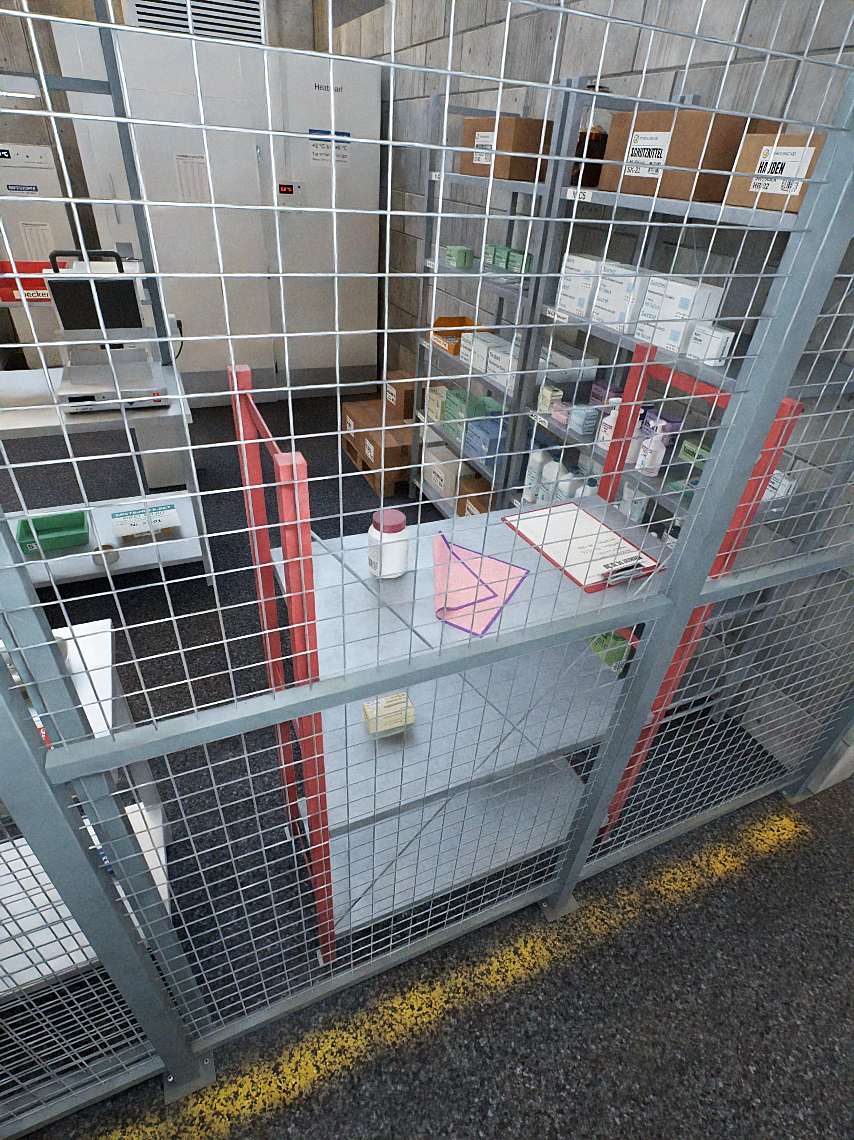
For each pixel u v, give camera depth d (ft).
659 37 6.842
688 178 5.192
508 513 4.763
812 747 6.449
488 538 4.426
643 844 5.751
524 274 1.963
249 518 3.807
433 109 8.463
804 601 6.525
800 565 3.840
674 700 7.231
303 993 4.550
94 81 7.105
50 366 17.026
